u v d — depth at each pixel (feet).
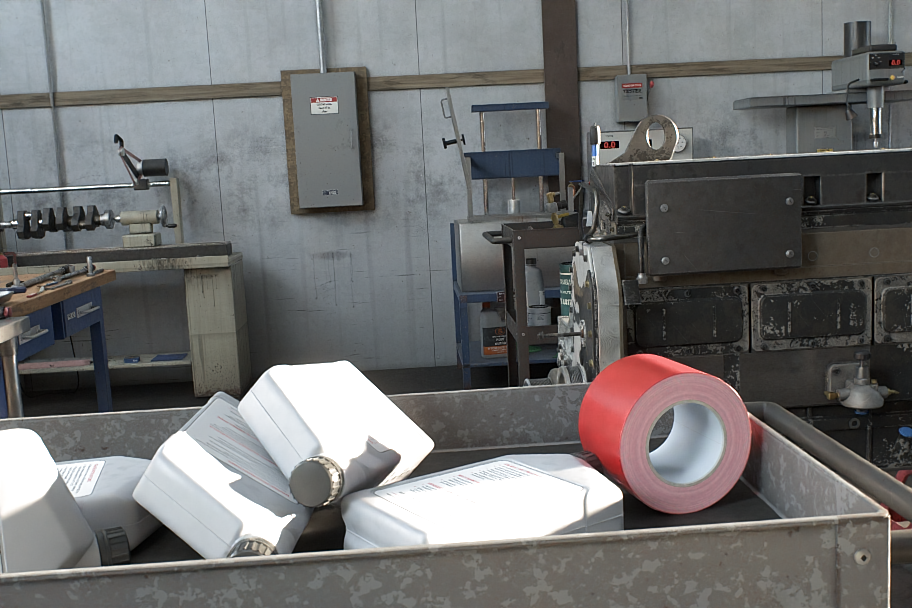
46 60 18.972
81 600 2.260
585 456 3.161
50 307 11.528
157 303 19.805
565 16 19.423
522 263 12.765
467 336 17.614
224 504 2.584
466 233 17.702
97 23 19.040
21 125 19.208
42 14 18.852
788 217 7.527
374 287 20.008
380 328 20.124
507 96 19.659
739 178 7.467
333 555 2.266
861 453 8.124
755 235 7.531
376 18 19.321
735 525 2.314
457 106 19.630
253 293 19.887
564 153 19.772
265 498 2.696
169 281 19.762
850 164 7.713
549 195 13.077
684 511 3.057
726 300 7.751
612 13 19.562
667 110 19.873
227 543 2.561
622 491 3.289
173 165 19.470
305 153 19.111
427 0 19.331
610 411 3.075
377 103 19.535
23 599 2.252
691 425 3.261
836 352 7.900
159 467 2.635
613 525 2.779
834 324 7.821
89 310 12.528
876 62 17.862
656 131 18.898
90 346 19.842
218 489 2.615
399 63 19.458
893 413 8.079
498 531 2.560
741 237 7.527
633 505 3.152
